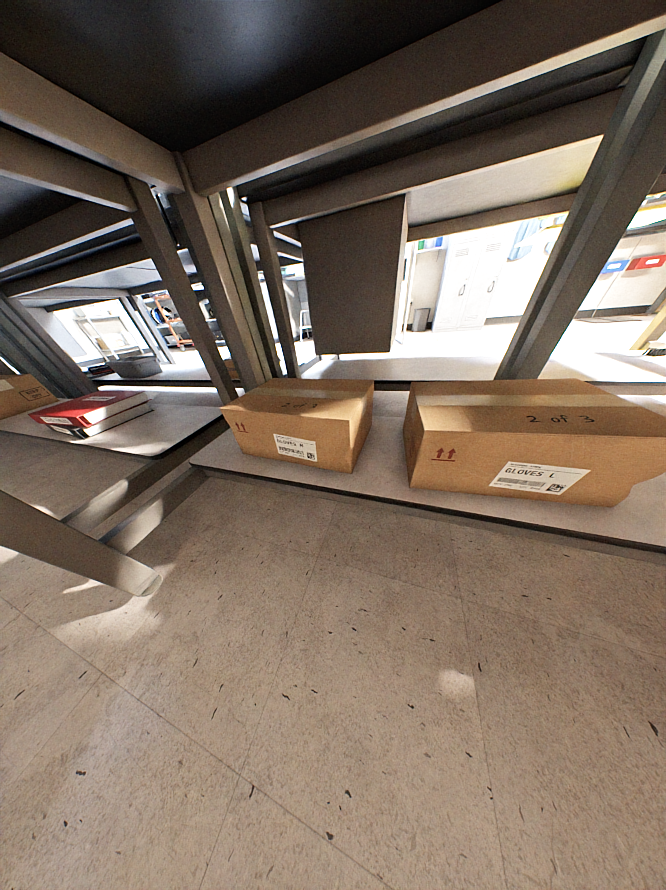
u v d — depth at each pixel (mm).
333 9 223
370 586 420
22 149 319
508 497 339
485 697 293
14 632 417
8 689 349
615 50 321
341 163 474
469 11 238
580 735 262
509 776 245
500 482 322
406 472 411
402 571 437
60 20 207
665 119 284
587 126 393
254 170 375
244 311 634
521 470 298
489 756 256
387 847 220
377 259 776
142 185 451
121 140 319
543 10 228
